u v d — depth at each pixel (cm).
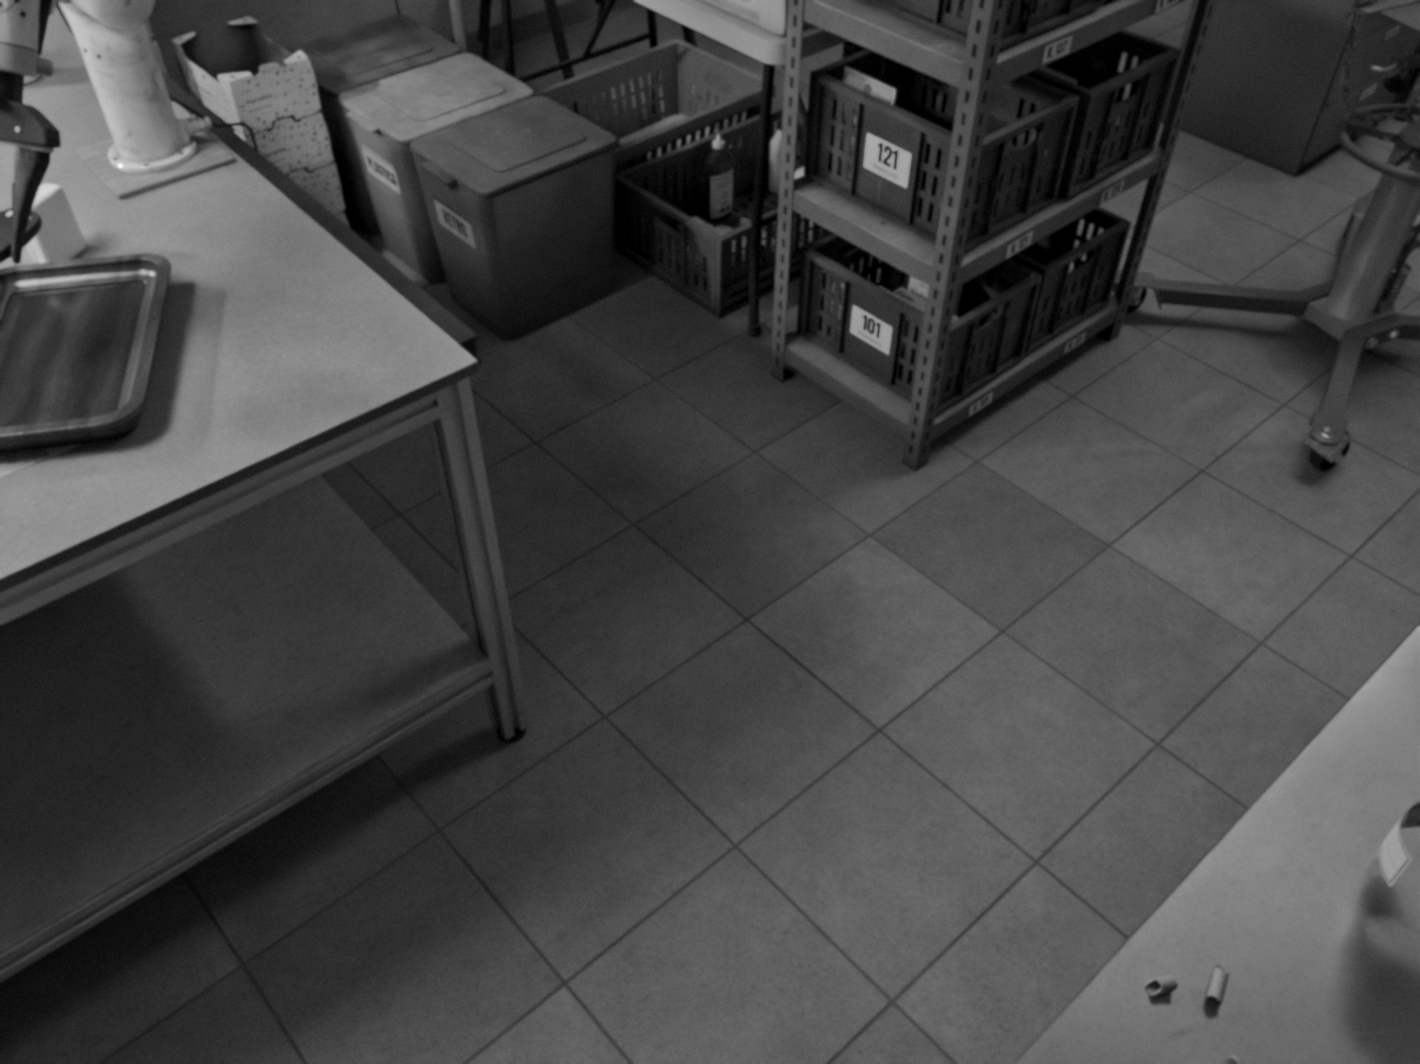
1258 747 203.1
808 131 235.0
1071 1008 79.7
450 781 196.8
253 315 155.0
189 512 134.0
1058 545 236.8
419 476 249.1
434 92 283.4
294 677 182.0
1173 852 188.8
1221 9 334.9
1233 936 83.4
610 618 222.1
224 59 288.1
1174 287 283.7
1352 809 90.8
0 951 151.2
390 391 144.1
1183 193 335.0
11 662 183.5
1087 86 253.3
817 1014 170.1
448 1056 165.5
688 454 254.9
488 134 268.9
